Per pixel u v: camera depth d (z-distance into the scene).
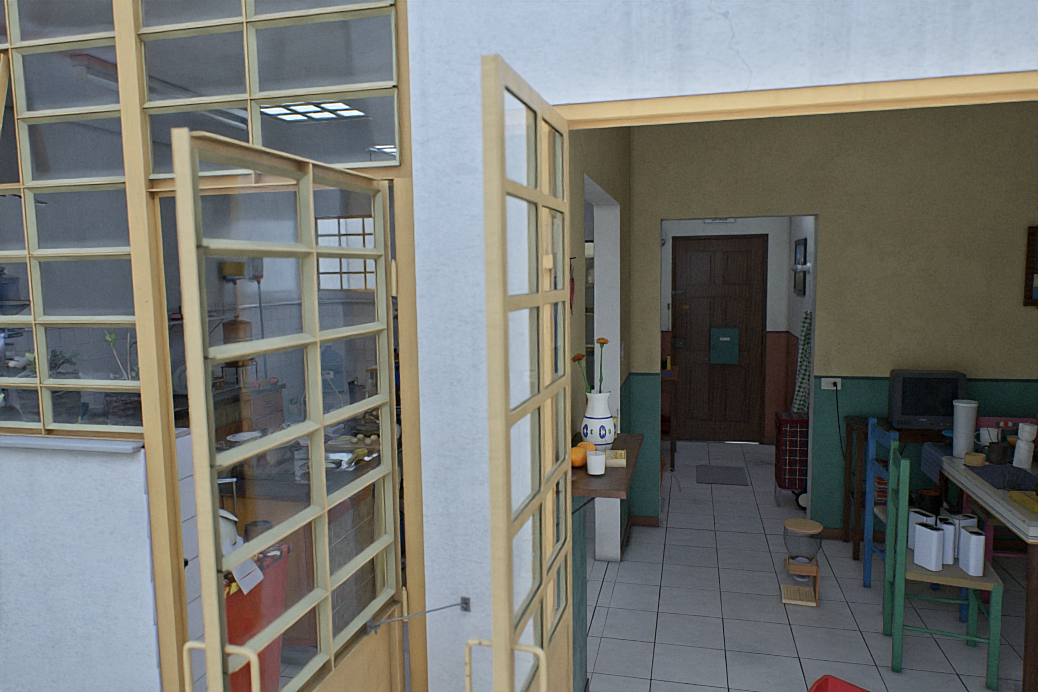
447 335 1.506
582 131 2.727
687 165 4.642
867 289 4.468
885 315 4.459
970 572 3.021
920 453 4.496
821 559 4.346
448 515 1.549
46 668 1.888
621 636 3.474
